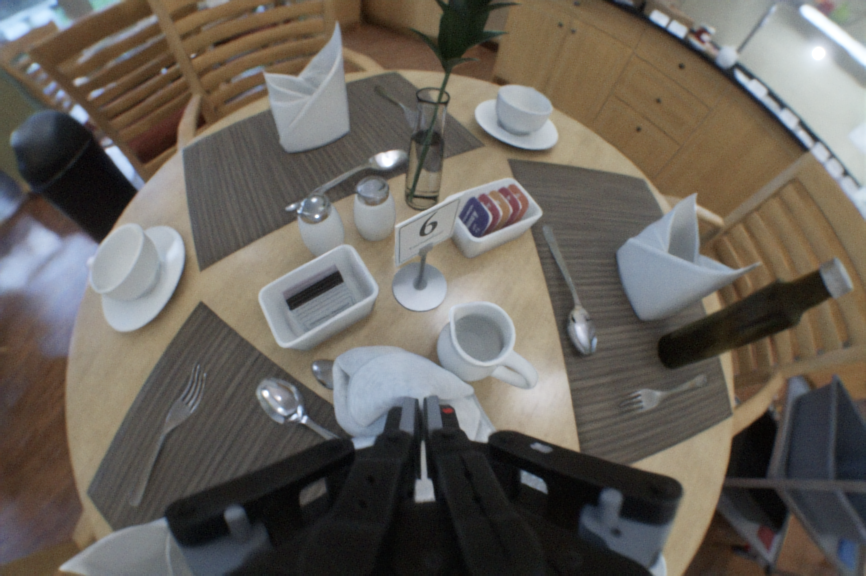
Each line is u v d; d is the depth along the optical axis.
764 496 0.660
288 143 0.373
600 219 0.403
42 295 0.844
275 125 0.417
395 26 2.162
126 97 0.511
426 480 0.186
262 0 0.485
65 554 0.145
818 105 0.708
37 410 0.638
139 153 0.714
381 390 0.155
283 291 0.254
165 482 0.202
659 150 1.304
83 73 0.358
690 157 1.184
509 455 0.078
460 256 0.347
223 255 0.313
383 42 2.039
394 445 0.086
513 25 1.366
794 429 0.493
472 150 0.430
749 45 0.824
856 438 0.396
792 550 0.696
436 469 0.070
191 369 0.256
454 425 0.108
